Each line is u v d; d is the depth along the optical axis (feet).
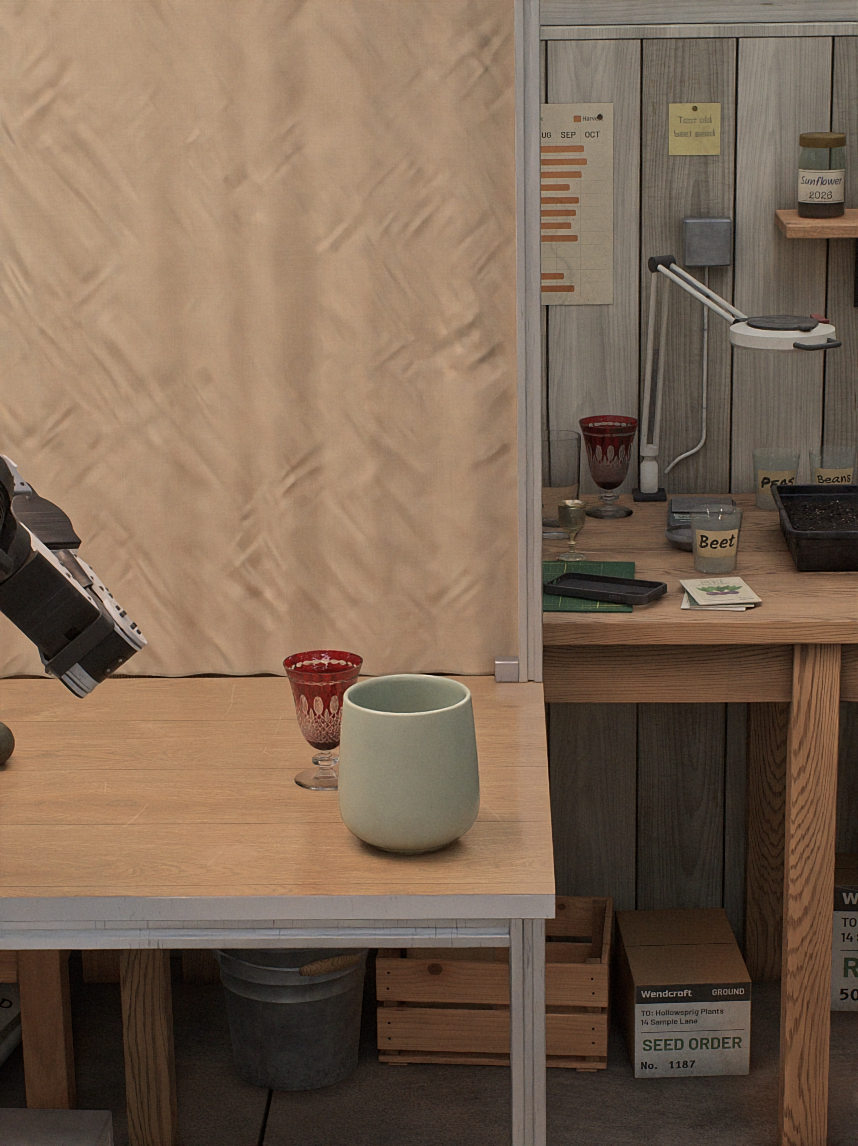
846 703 13.120
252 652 10.590
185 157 10.046
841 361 12.630
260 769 9.505
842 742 13.179
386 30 9.867
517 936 8.400
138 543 10.477
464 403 10.247
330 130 9.984
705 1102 11.951
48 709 10.220
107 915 8.378
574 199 12.448
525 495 10.234
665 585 10.954
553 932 12.973
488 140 9.975
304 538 10.440
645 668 10.835
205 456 10.381
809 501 12.067
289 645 10.541
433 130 9.978
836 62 12.230
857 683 10.822
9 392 10.323
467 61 9.880
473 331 10.167
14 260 10.154
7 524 7.550
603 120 12.338
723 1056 12.179
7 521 7.560
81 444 10.360
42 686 10.507
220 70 9.922
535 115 9.816
